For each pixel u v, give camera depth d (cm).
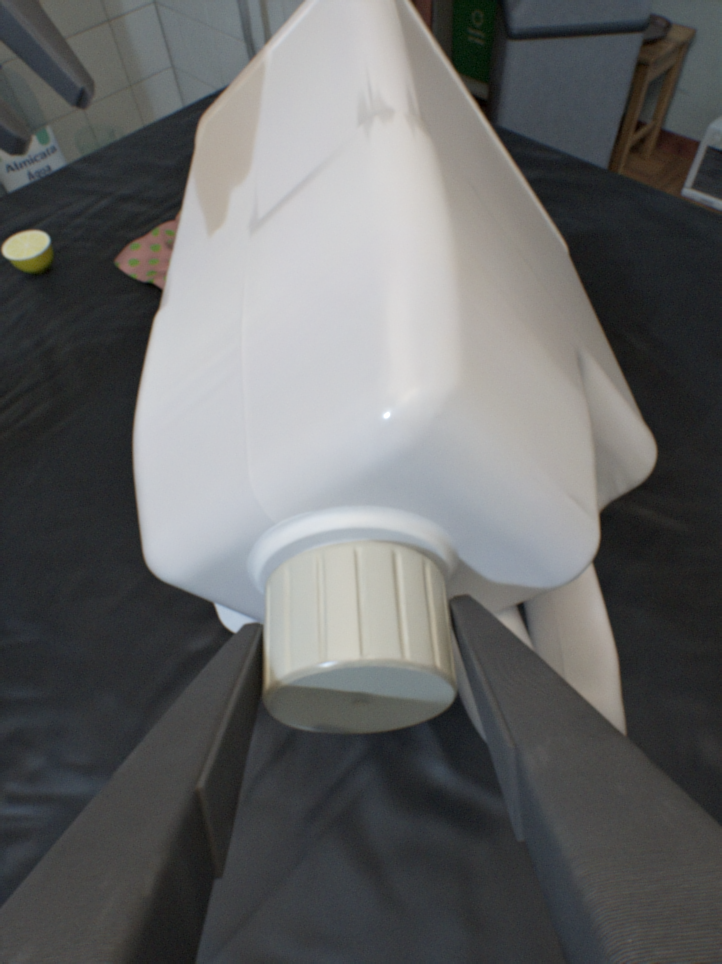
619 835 7.2
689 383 64.6
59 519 60.2
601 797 7.9
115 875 7.7
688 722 46.8
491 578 16.9
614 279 73.9
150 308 76.3
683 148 242.1
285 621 13.6
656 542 55.0
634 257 75.8
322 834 44.2
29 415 67.8
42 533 59.4
